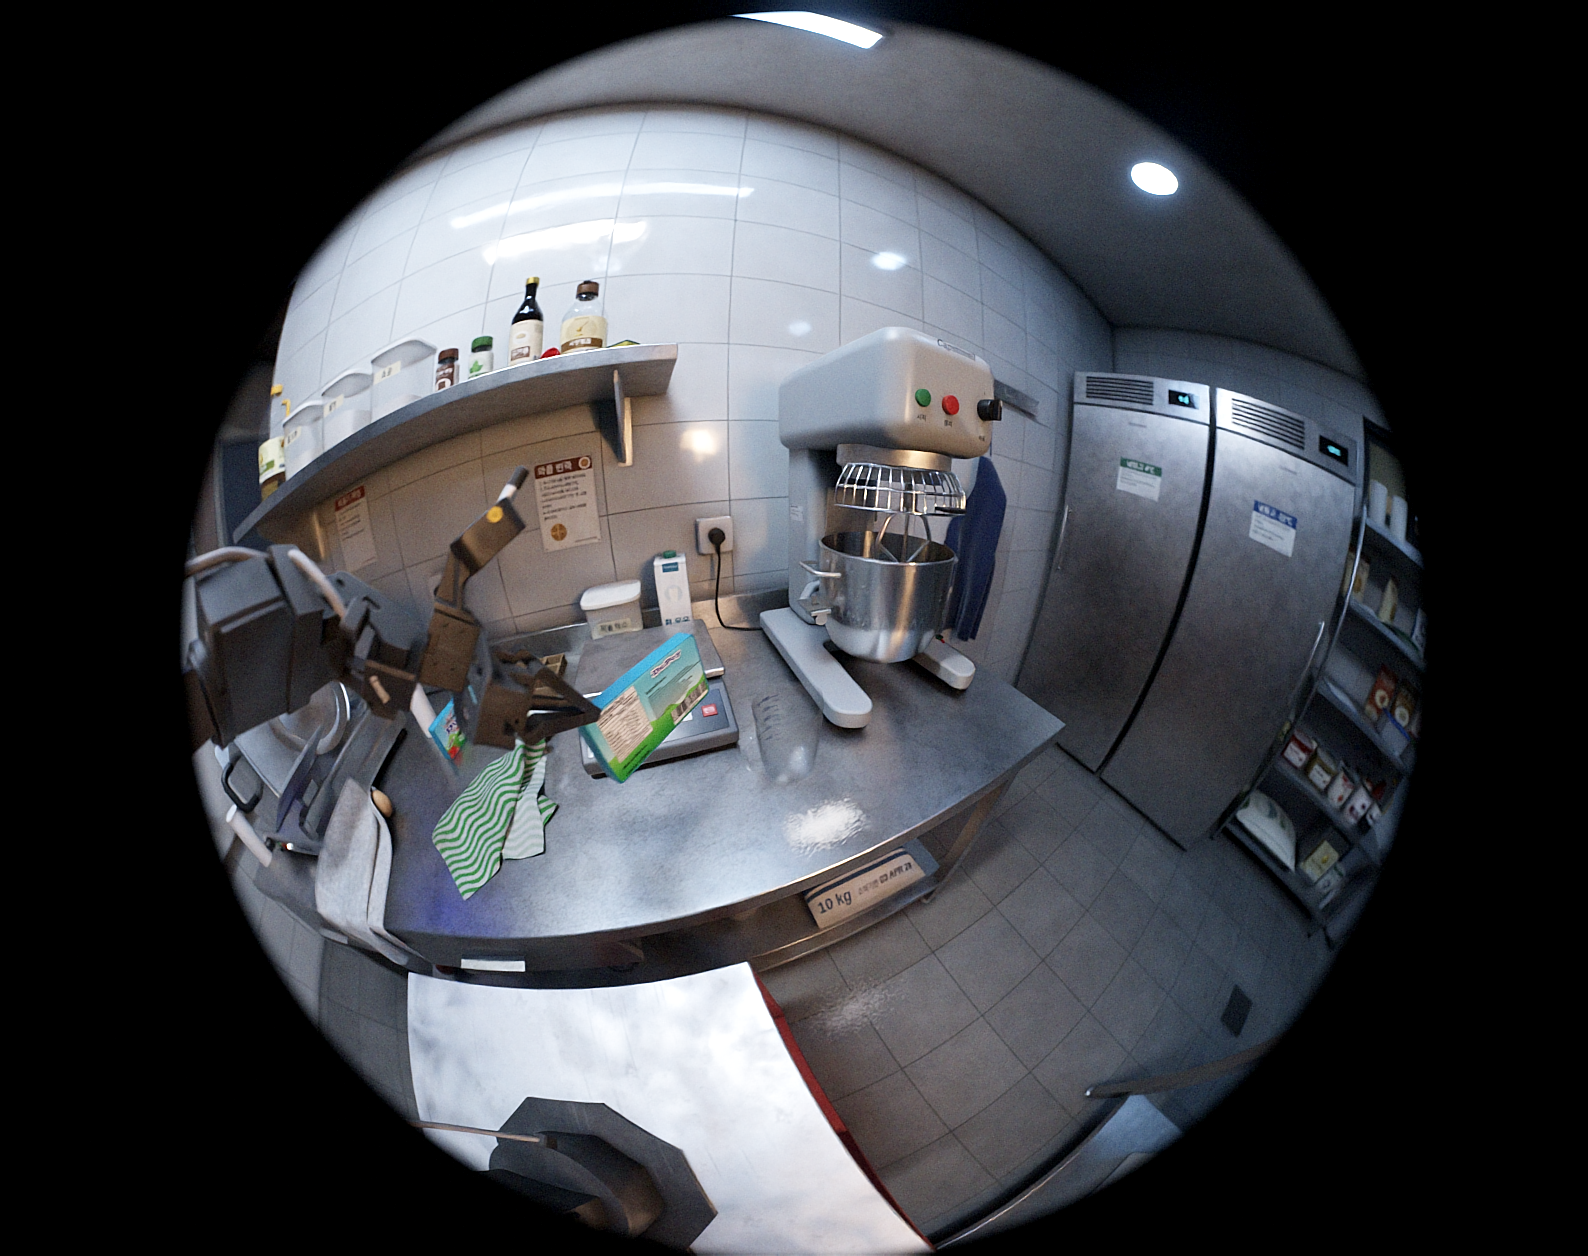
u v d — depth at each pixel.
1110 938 0.650
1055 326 0.921
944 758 0.511
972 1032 0.523
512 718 0.165
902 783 0.472
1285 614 0.423
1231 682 0.682
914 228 0.568
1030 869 1.026
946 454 0.458
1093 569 1.277
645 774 0.471
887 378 0.355
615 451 0.648
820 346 0.710
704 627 0.689
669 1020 0.187
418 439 0.333
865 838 0.393
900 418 0.376
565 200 0.231
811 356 0.716
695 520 0.803
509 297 0.337
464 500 0.516
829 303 0.653
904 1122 0.282
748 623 0.935
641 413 0.633
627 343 0.385
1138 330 0.895
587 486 0.652
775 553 0.932
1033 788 1.395
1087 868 0.955
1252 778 0.767
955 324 0.794
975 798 0.463
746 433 0.756
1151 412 0.776
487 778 0.388
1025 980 0.637
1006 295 0.783
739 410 0.722
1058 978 0.599
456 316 0.285
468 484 0.507
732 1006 0.212
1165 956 0.458
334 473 0.191
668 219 0.385
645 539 0.770
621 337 0.523
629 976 0.581
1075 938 0.711
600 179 0.227
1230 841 0.704
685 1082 0.128
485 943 0.194
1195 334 0.566
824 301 0.646
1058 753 1.577
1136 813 1.114
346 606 0.072
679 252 0.454
